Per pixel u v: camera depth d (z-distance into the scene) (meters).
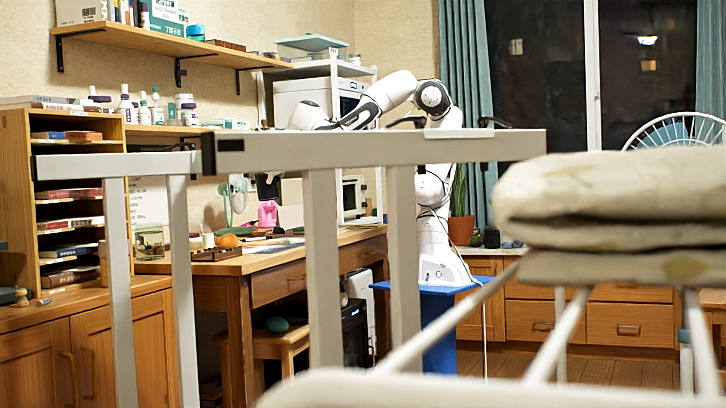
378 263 3.024
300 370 2.808
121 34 2.234
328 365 0.938
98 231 2.070
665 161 0.476
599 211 0.446
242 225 2.994
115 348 1.515
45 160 1.416
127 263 1.526
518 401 0.250
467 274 2.527
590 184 0.459
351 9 4.326
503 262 3.662
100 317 1.743
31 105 1.791
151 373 1.922
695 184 0.438
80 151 2.074
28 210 1.720
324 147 0.924
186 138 2.806
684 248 0.458
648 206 0.432
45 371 1.592
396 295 1.018
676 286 0.429
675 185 0.443
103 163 1.488
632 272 0.434
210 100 2.960
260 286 2.071
